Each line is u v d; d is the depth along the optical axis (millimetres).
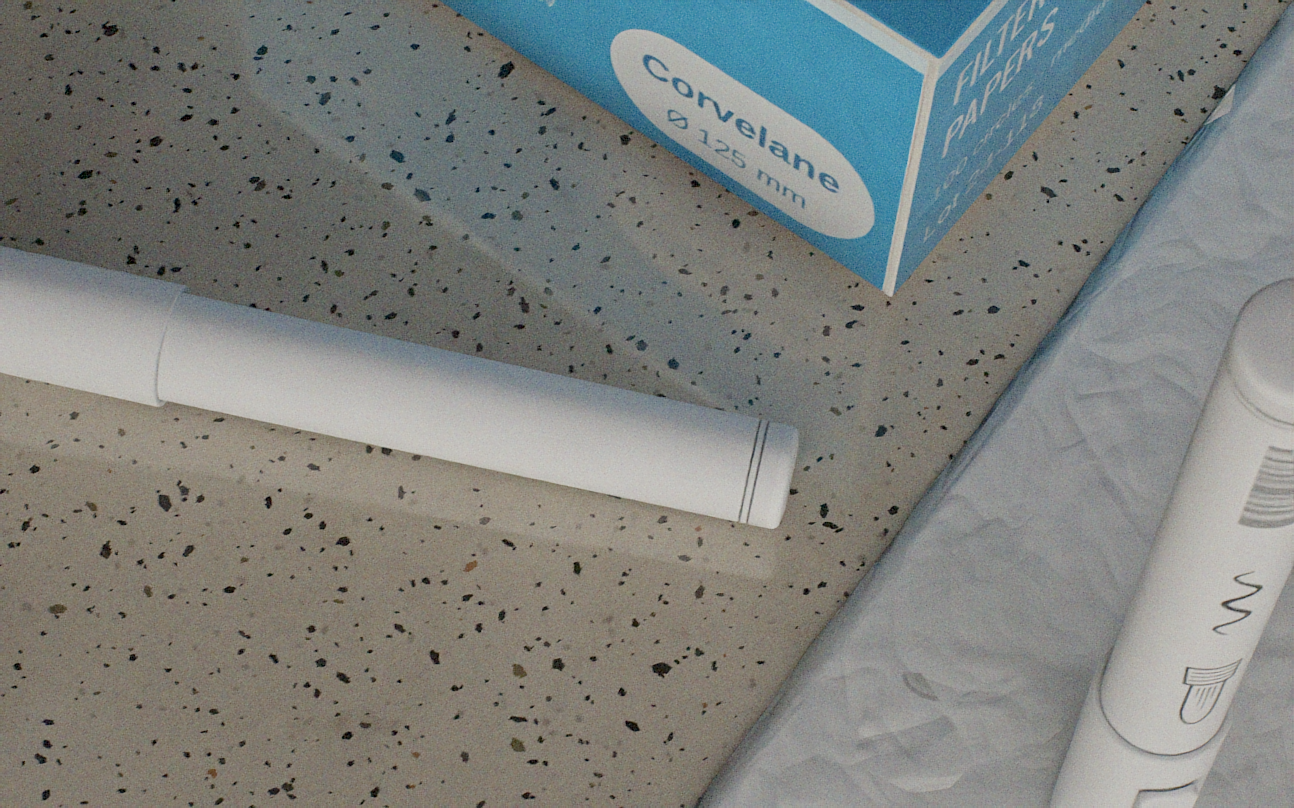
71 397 453
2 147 474
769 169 459
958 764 429
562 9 464
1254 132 484
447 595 440
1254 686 436
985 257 472
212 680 432
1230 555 335
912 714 432
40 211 469
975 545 446
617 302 465
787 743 430
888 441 455
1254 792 428
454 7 486
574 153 478
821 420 457
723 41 442
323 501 447
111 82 481
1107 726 386
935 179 445
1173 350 463
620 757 429
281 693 432
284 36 487
